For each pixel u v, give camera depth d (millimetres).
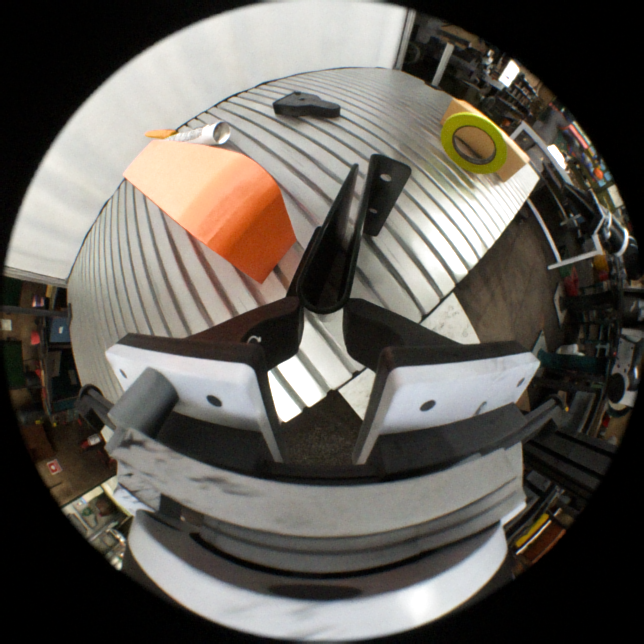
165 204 89
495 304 953
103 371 205
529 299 947
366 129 221
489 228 206
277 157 227
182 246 212
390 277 204
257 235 136
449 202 209
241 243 126
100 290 215
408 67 324
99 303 213
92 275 218
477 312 954
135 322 214
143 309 213
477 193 210
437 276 204
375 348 73
